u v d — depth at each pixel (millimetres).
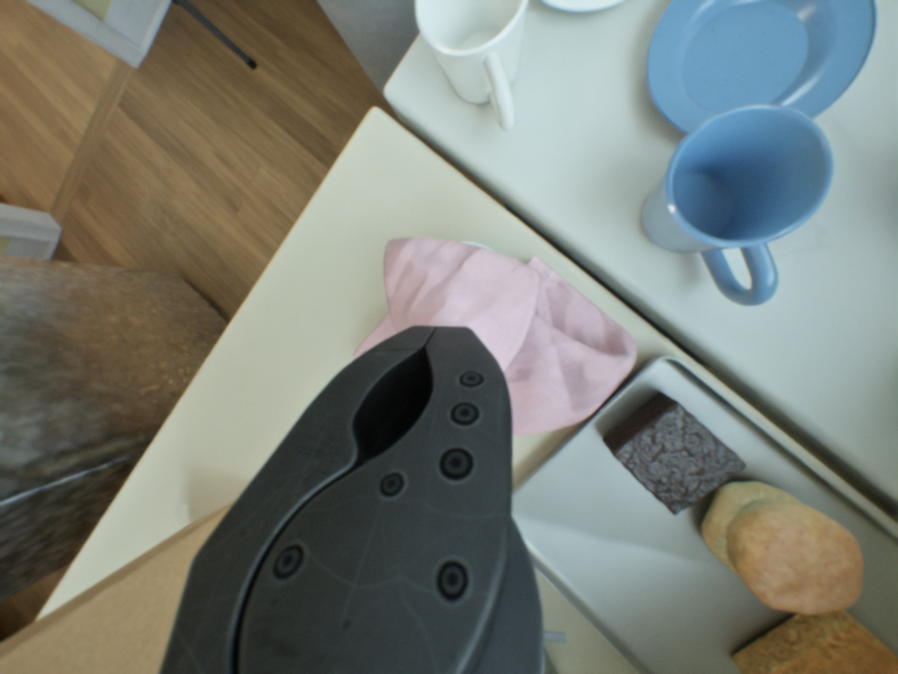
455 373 100
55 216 1497
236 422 333
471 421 81
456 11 225
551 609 259
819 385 207
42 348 725
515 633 56
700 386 221
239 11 1174
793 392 210
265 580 55
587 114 233
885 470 200
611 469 240
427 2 204
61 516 736
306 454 76
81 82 1405
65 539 817
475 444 75
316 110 1115
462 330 134
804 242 205
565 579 253
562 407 222
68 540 831
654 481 207
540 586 260
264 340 318
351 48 645
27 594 1722
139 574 224
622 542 241
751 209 193
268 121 1168
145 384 839
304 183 1144
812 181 157
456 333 131
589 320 238
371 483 69
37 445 619
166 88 1283
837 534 173
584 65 231
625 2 223
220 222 1250
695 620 231
